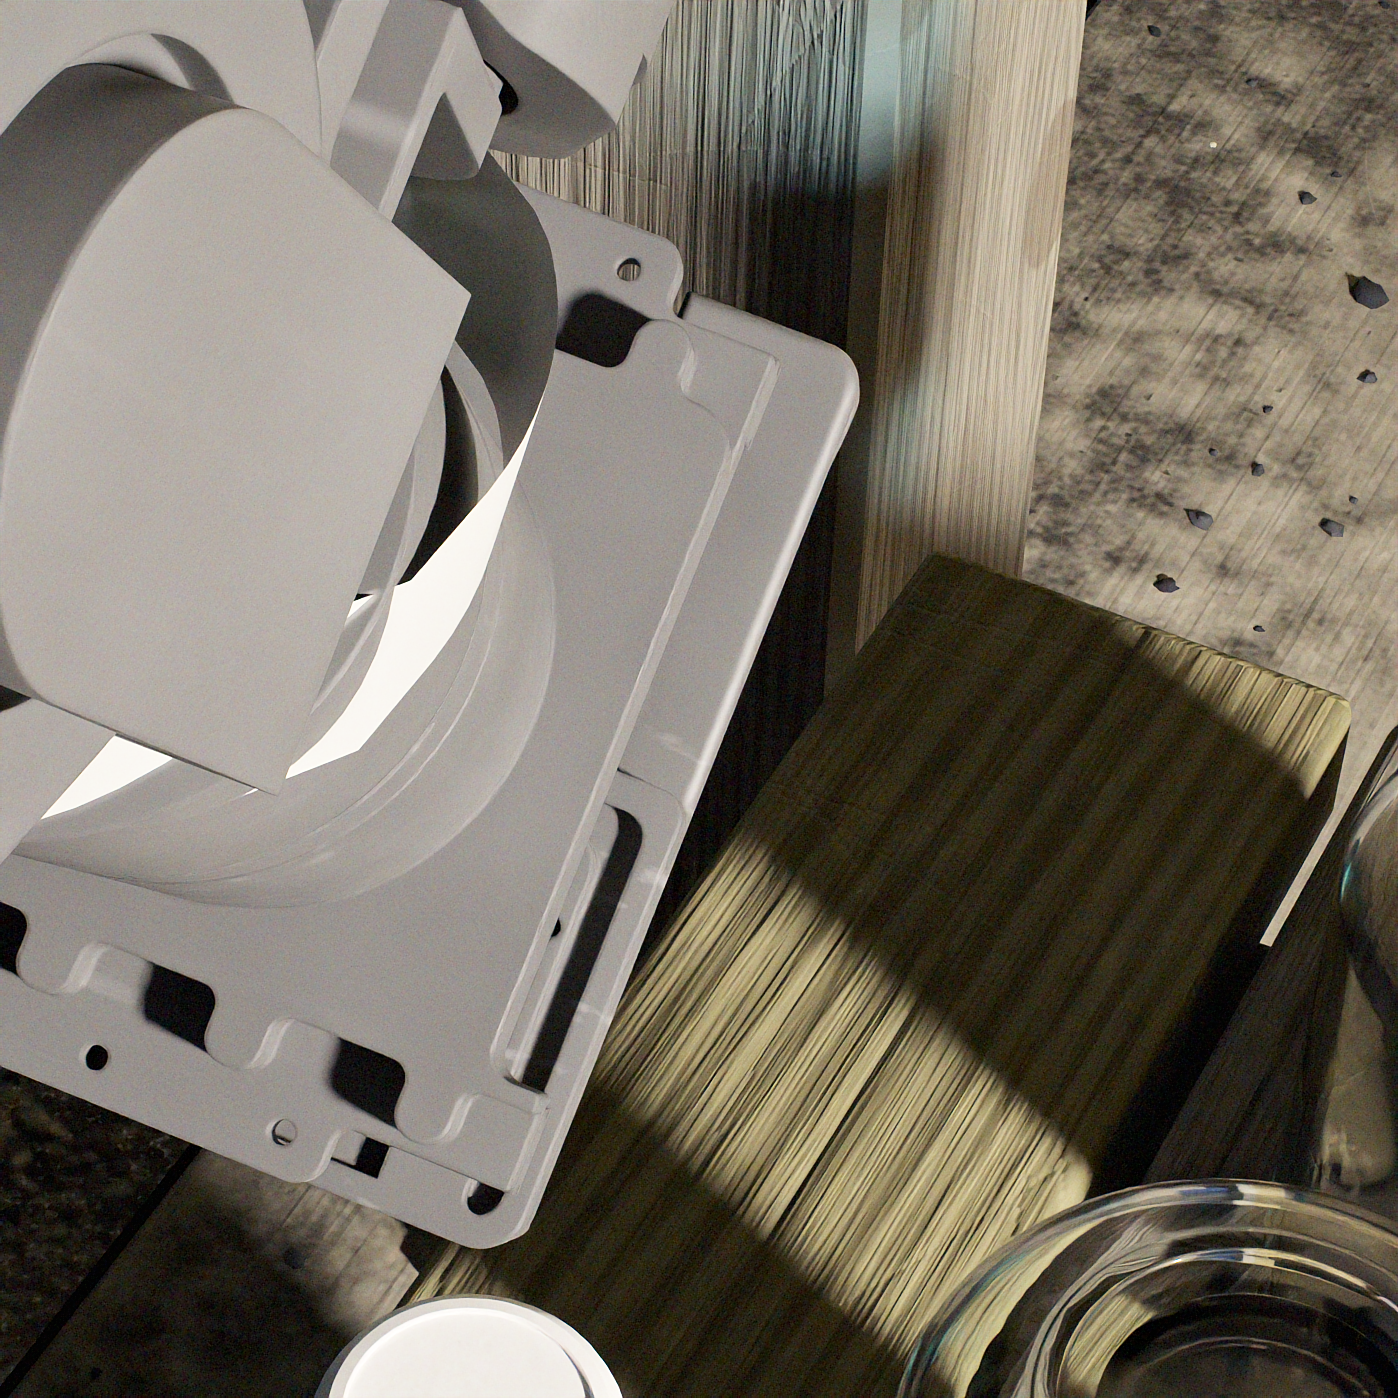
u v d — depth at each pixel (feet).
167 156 0.669
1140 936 2.408
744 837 2.460
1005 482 3.718
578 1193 2.255
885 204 3.094
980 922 2.413
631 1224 2.240
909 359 3.295
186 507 0.722
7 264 0.653
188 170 0.678
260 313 0.725
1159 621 5.262
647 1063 2.326
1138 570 5.334
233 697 0.771
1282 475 5.482
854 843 2.458
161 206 0.673
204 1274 4.450
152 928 1.224
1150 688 2.564
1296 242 5.862
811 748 2.517
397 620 0.906
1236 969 2.496
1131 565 5.341
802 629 3.438
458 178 1.006
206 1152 4.575
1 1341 4.377
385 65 0.890
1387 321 5.733
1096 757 2.518
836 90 3.017
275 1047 1.236
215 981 1.222
